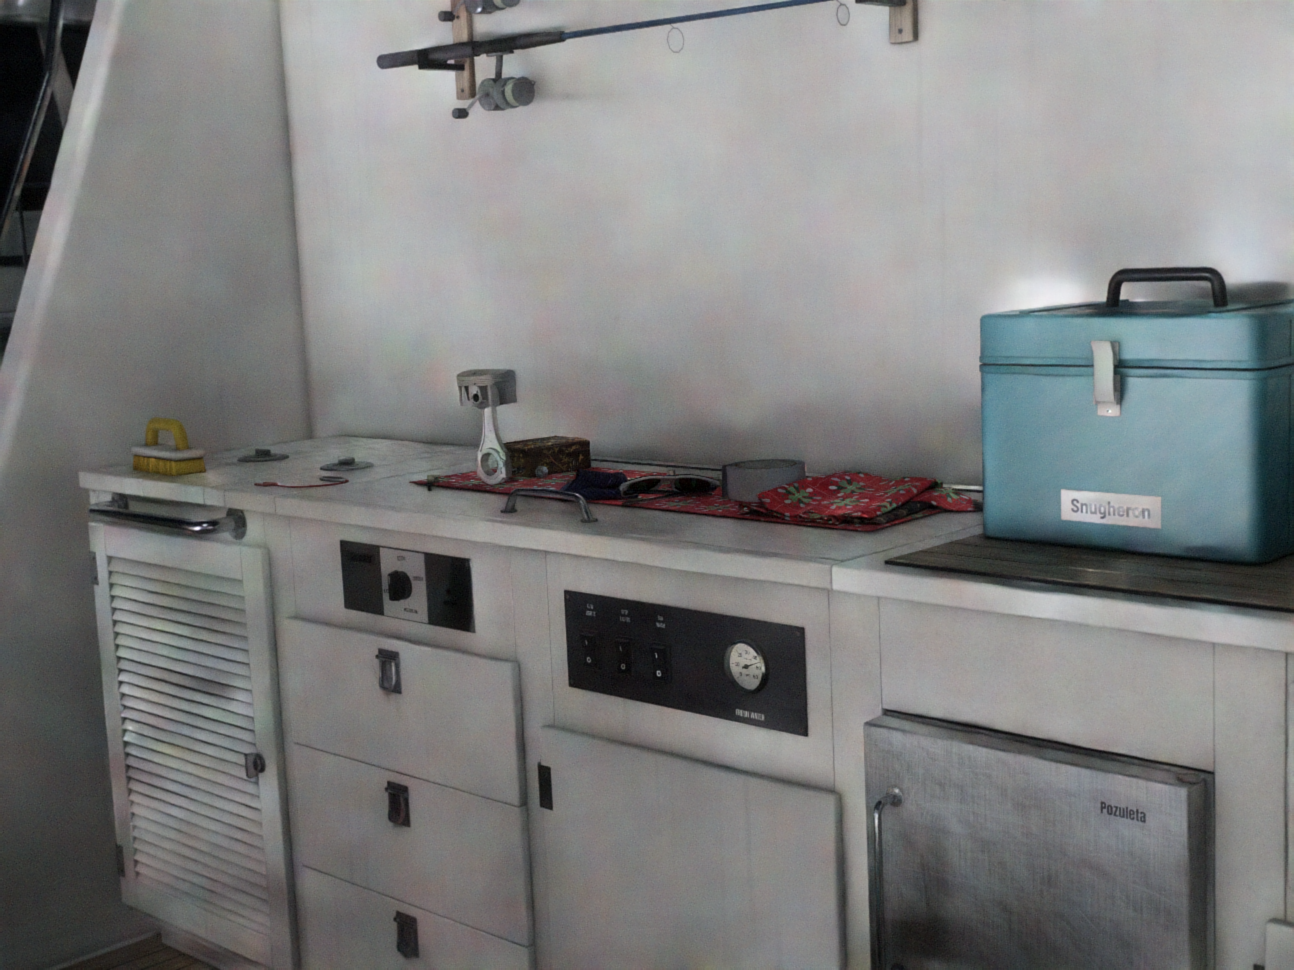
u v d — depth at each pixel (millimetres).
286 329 3515
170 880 3079
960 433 2483
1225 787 1673
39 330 3142
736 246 2723
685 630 2137
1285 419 1822
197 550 2861
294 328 3528
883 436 2577
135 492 2982
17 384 3128
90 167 3188
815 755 2024
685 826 2161
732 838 2108
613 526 2272
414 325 3298
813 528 2189
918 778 1872
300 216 3499
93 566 3107
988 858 1823
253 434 3476
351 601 2612
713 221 2748
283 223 3493
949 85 2418
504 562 2361
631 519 2321
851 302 2584
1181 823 1663
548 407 3071
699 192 2760
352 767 2640
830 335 2619
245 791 2862
